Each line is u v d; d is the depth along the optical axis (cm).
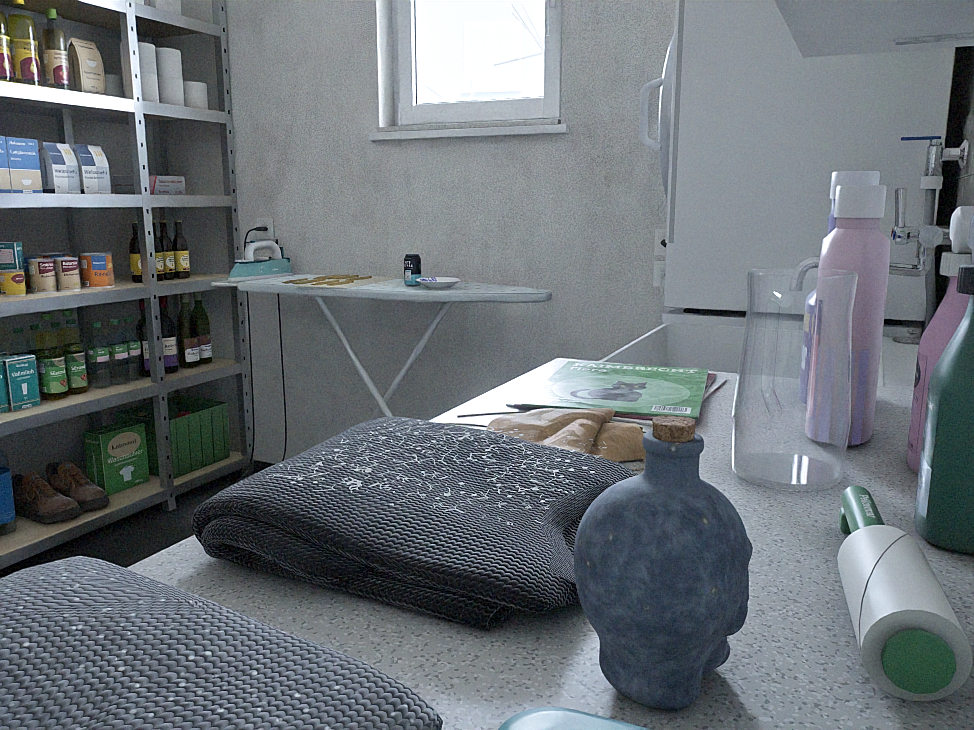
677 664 38.2
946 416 57.3
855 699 41.2
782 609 50.3
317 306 317.0
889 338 163.2
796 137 170.1
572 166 262.2
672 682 38.8
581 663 44.4
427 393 302.3
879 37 93.0
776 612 49.9
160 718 33.9
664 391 103.4
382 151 291.7
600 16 249.6
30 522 270.6
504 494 60.8
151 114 310.0
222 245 332.3
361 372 279.8
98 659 36.7
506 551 50.9
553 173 265.4
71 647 37.1
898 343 157.4
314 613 49.8
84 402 266.9
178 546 59.5
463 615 47.5
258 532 53.2
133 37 271.8
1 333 281.3
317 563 51.4
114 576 43.9
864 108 163.7
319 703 35.7
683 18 175.5
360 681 37.3
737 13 170.6
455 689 42.0
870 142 164.4
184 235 340.3
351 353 280.3
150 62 281.9
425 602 48.9
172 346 309.5
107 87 285.6
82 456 315.3
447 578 48.4
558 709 24.3
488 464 65.6
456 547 51.3
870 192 80.3
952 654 39.2
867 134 164.3
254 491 55.3
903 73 159.7
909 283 166.0
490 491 61.2
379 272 301.7
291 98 304.4
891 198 164.6
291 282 275.7
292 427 334.0
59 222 297.7
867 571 45.7
